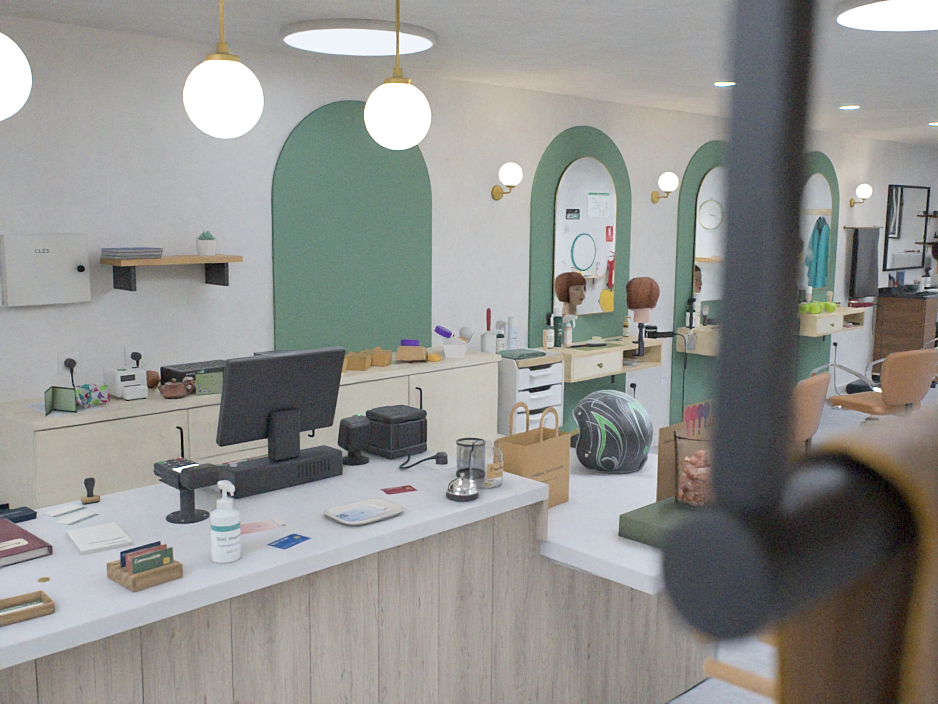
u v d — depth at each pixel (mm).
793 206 161
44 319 3545
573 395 5792
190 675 1828
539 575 2548
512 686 2519
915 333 8587
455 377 4509
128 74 3666
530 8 3136
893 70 4416
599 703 2813
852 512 183
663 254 6336
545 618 2587
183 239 3902
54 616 1658
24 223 3457
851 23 3160
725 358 167
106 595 1750
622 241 5969
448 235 4943
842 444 199
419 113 2353
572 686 2709
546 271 5489
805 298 7725
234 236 4065
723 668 562
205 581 1820
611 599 2798
